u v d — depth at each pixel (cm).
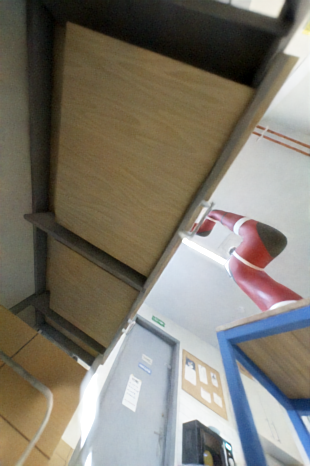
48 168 47.6
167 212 31.5
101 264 42.2
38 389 28.3
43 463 24.4
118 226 37.5
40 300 73.9
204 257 201.4
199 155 25.5
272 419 174.9
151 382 186.1
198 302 234.7
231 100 21.5
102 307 54.3
